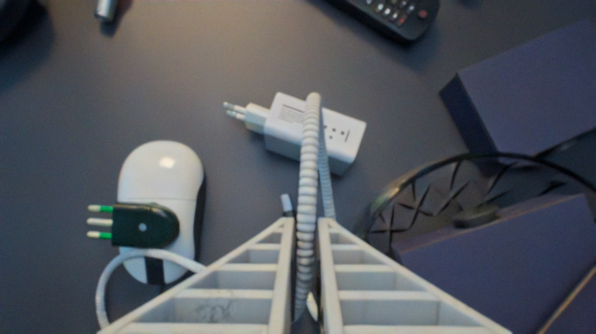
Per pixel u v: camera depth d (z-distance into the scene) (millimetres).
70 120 353
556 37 337
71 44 366
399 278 99
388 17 358
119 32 369
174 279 318
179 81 363
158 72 364
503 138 319
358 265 103
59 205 339
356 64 372
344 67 371
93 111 355
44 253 332
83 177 344
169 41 369
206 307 89
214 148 353
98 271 331
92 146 349
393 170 355
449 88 350
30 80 358
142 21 372
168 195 307
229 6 378
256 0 380
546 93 327
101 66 363
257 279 101
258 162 352
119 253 334
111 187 343
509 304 265
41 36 366
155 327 77
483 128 326
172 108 358
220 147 353
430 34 380
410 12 357
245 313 89
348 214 346
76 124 352
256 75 366
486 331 76
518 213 275
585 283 251
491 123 321
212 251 337
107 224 295
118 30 370
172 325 78
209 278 99
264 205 345
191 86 362
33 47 364
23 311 323
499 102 324
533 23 386
